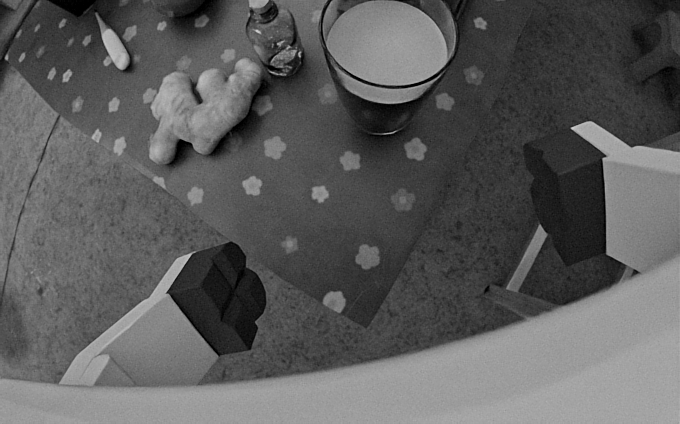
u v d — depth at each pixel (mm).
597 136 51
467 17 330
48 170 1157
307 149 327
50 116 1178
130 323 59
